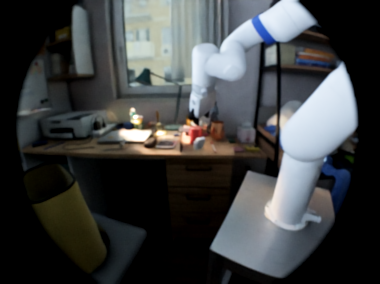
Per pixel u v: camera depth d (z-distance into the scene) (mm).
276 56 890
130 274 756
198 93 499
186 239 1087
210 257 344
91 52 1205
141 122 1185
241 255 315
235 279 794
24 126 886
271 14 283
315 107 229
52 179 554
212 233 976
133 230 671
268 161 1446
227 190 856
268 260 294
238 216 426
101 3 1085
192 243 1054
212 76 434
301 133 251
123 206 1263
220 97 1285
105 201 1270
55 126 1017
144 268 810
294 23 264
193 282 794
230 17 1083
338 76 195
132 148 864
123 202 1276
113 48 1284
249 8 1049
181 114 1353
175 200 901
